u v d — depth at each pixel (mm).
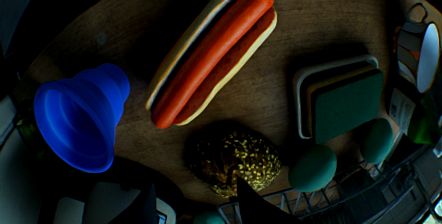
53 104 85
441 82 246
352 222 206
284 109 181
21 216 76
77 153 106
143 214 72
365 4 110
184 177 235
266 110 180
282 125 194
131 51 129
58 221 166
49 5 529
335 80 136
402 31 102
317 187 181
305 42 139
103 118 85
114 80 116
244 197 92
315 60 150
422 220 255
